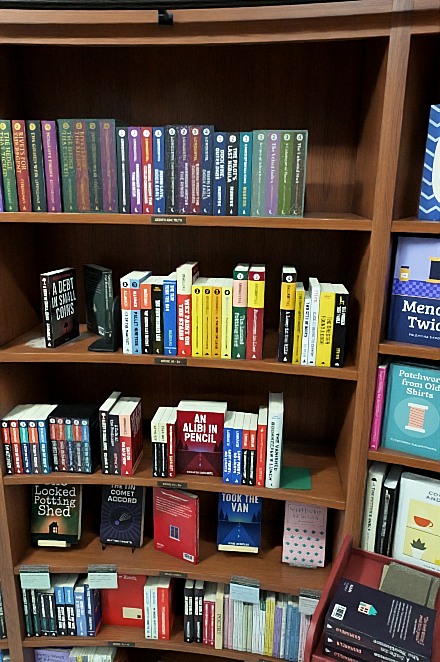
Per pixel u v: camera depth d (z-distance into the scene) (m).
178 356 1.415
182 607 1.834
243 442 1.464
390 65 1.114
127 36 1.198
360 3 1.101
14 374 1.561
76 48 1.496
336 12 1.117
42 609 1.680
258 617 1.620
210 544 1.726
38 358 1.425
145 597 1.661
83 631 1.705
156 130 1.267
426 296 1.244
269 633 1.625
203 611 1.662
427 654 0.958
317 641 1.075
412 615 1.045
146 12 1.181
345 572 1.284
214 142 1.256
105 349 1.443
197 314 1.384
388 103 1.134
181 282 1.364
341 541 1.473
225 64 1.466
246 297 1.357
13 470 1.532
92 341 1.538
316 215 1.388
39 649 1.769
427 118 1.416
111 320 1.416
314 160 1.511
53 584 1.693
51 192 1.319
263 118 1.494
